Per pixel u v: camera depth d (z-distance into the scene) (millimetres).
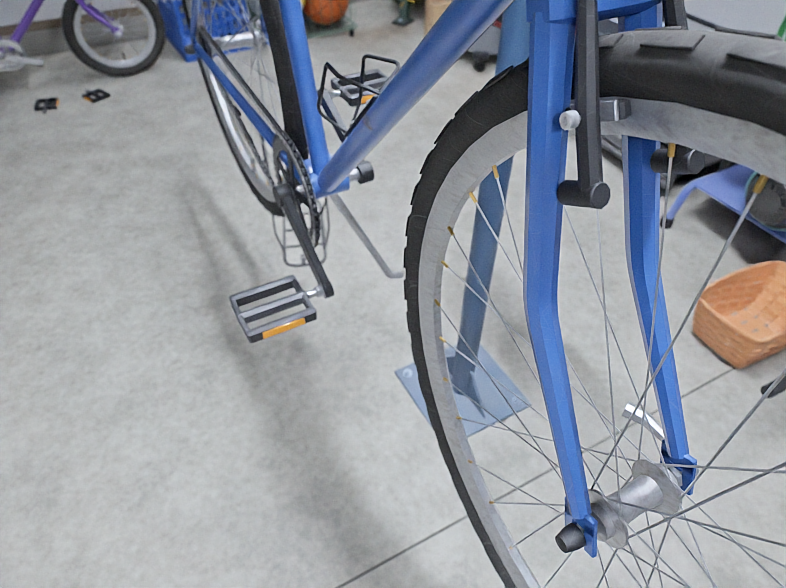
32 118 2308
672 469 474
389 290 1629
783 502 1194
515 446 1279
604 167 2104
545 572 1088
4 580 1065
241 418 1321
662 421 463
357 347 1477
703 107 282
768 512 1178
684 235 1825
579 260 1732
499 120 429
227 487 1201
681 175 2073
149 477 1215
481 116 439
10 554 1099
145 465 1234
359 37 2957
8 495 1182
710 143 288
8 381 1387
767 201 1509
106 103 2407
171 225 1827
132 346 1470
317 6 2786
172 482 1208
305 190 813
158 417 1320
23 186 1969
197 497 1185
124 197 1931
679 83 283
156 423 1309
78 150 2140
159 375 1405
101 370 1414
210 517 1155
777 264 1517
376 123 618
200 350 1463
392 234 1809
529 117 344
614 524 438
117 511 1162
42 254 1719
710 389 1397
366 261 1716
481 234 1029
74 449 1259
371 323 1538
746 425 1326
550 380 401
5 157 2099
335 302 1592
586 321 1553
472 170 491
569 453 414
